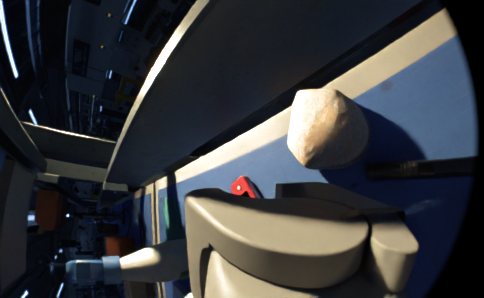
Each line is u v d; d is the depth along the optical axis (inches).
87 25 90.54
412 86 2.75
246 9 2.26
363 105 4.40
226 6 2.21
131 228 26.26
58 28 154.62
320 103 4.59
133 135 5.95
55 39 161.44
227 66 3.51
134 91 126.05
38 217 11.78
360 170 4.18
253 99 4.78
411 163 2.47
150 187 20.96
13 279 3.08
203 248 2.08
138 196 25.30
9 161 4.91
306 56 3.25
